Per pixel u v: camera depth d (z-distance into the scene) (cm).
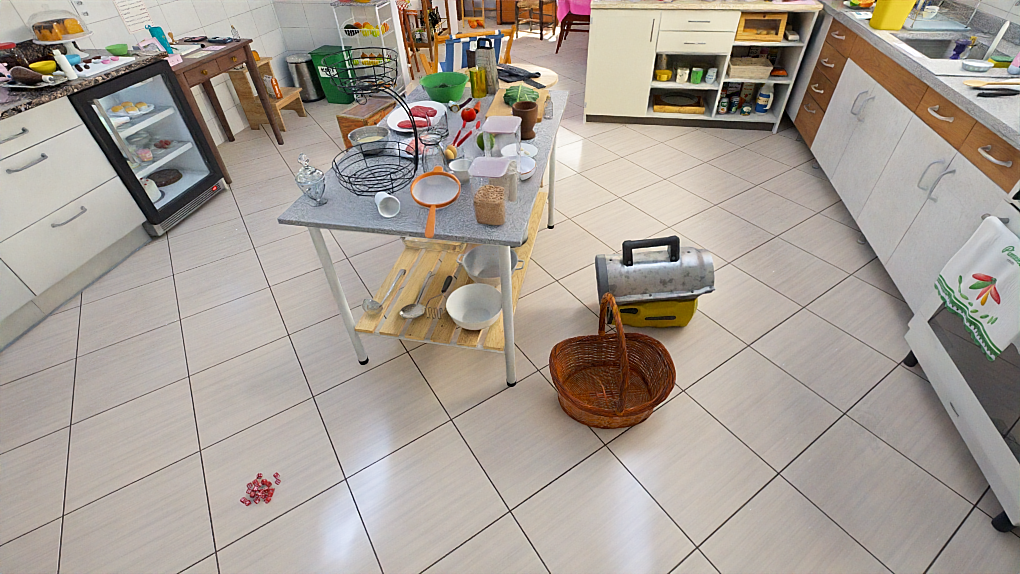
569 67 514.0
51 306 231.8
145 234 275.8
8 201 205.4
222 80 379.5
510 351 176.3
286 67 451.2
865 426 172.6
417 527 150.1
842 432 171.1
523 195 154.9
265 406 187.1
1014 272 133.7
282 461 168.8
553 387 190.2
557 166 336.8
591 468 163.4
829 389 185.4
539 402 184.7
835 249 253.7
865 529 145.7
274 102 383.7
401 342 211.4
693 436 171.6
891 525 146.4
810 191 300.4
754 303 223.7
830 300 223.7
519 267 213.6
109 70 238.7
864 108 253.9
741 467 162.1
